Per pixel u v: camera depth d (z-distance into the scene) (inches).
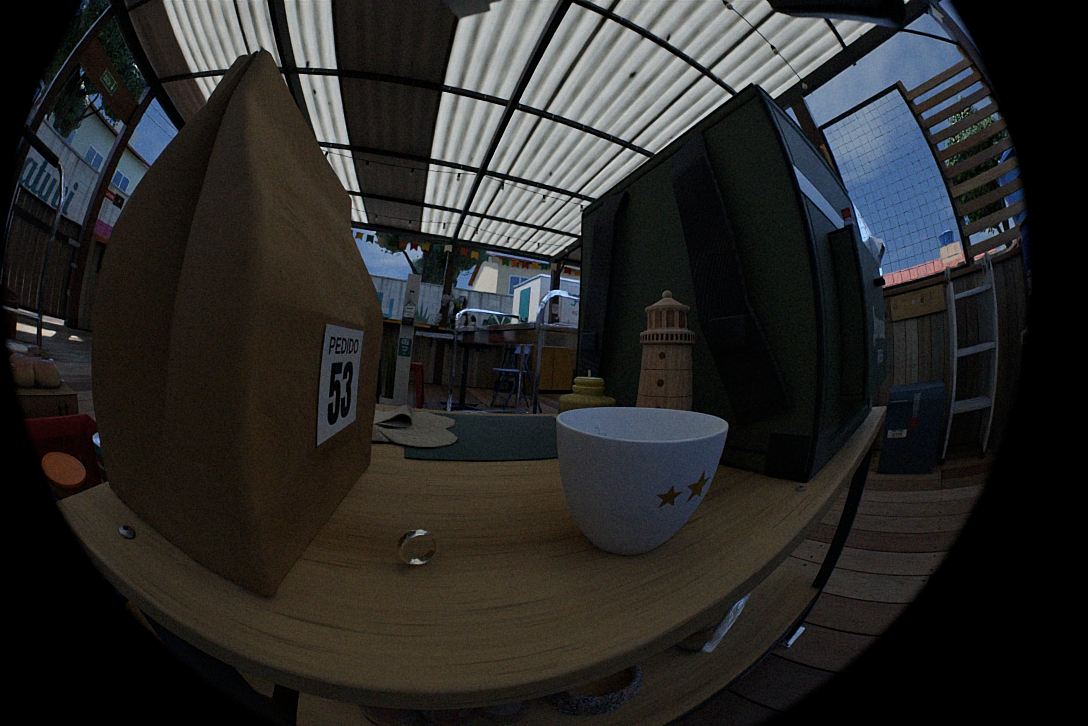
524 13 66.76
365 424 8.28
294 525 3.35
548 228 203.31
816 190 9.33
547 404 152.08
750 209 10.29
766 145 9.39
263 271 2.99
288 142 5.13
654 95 90.53
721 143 11.83
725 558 3.63
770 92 72.73
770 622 5.79
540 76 89.73
